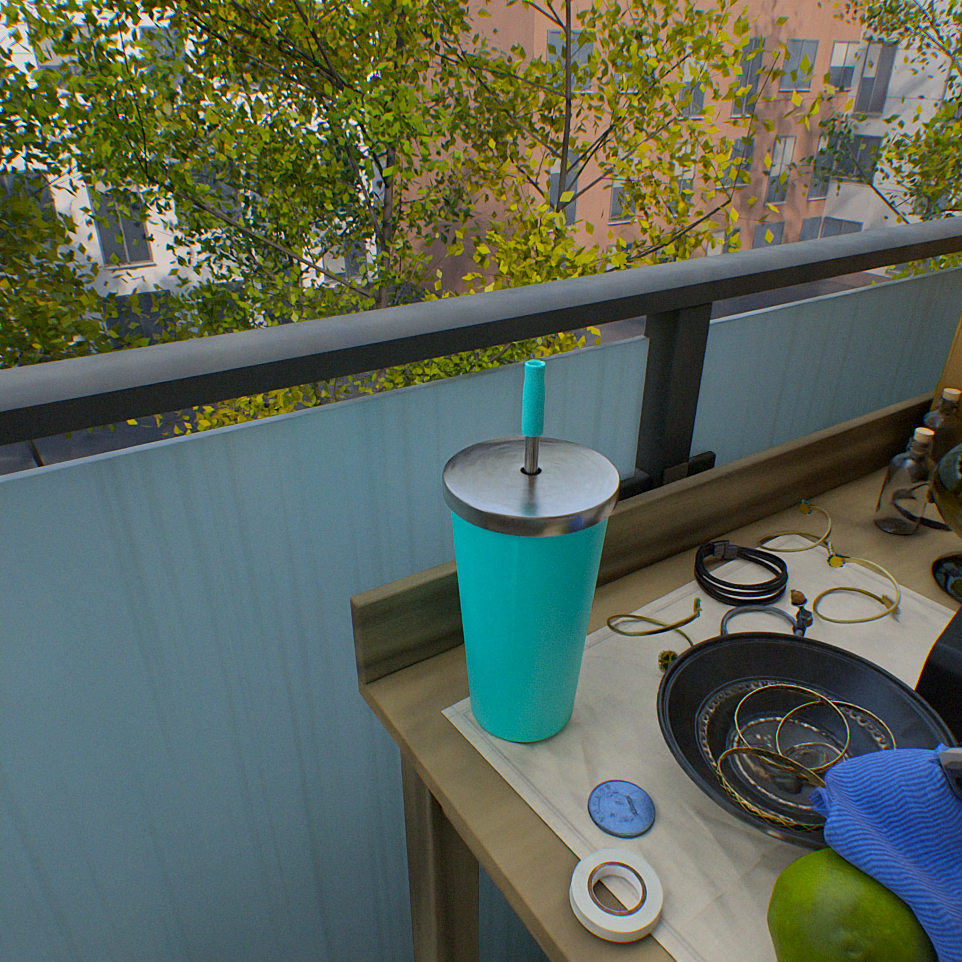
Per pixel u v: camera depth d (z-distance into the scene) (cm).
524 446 46.7
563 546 41.2
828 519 67.9
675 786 46.9
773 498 74.7
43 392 39.8
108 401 41.2
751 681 51.0
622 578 66.2
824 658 51.1
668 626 54.7
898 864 33.3
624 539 64.2
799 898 34.2
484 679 47.8
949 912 32.3
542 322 55.4
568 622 44.8
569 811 45.3
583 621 46.1
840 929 32.6
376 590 52.7
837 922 32.7
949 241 81.1
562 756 48.9
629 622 60.8
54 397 39.8
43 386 39.9
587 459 45.3
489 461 44.8
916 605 63.0
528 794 46.3
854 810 37.1
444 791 46.7
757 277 66.4
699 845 43.4
